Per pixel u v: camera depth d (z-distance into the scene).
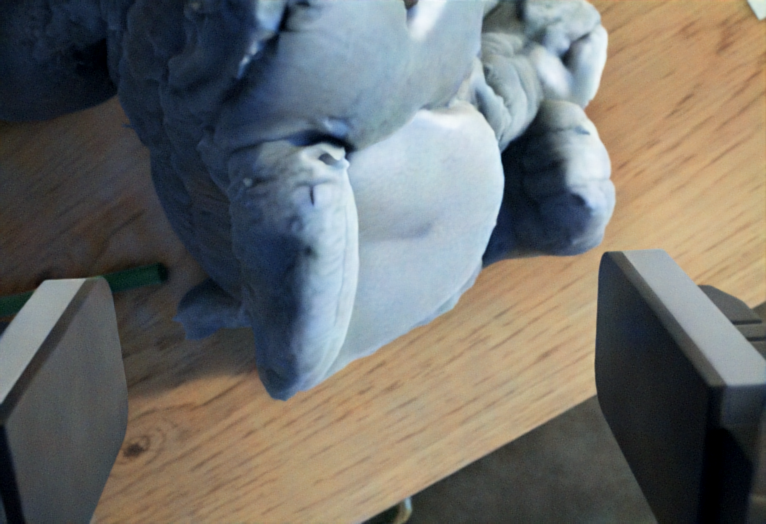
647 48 0.385
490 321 0.403
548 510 1.146
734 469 0.081
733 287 0.375
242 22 0.202
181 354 0.445
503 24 0.364
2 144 0.475
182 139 0.236
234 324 0.405
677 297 0.099
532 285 0.398
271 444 0.432
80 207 0.462
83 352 0.104
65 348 0.098
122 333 0.455
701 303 0.097
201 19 0.207
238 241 0.230
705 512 0.086
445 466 0.408
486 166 0.274
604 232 0.389
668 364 0.092
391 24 0.213
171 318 0.447
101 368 0.110
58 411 0.094
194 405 0.443
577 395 0.392
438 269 0.289
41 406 0.090
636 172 0.386
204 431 0.442
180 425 0.445
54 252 0.466
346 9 0.204
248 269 0.234
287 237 0.224
